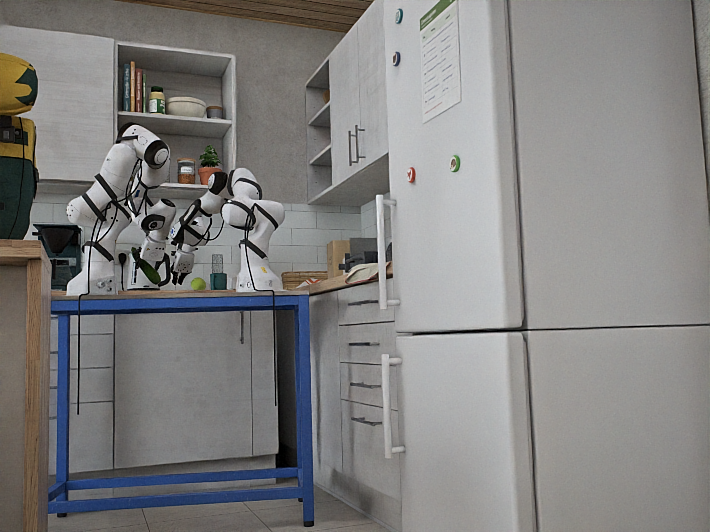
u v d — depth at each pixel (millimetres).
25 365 1714
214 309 2920
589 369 1599
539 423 1534
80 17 3658
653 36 1783
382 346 2338
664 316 1697
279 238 3925
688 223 1759
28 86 1651
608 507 1577
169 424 3049
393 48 2101
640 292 1678
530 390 1545
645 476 1625
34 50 3245
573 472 1553
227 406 3148
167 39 3814
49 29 3595
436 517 1819
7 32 3211
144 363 3038
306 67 4099
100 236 2685
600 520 1566
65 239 3213
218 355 3158
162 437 3032
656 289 1697
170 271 3369
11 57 1681
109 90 3350
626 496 1599
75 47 3314
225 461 3182
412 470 1955
